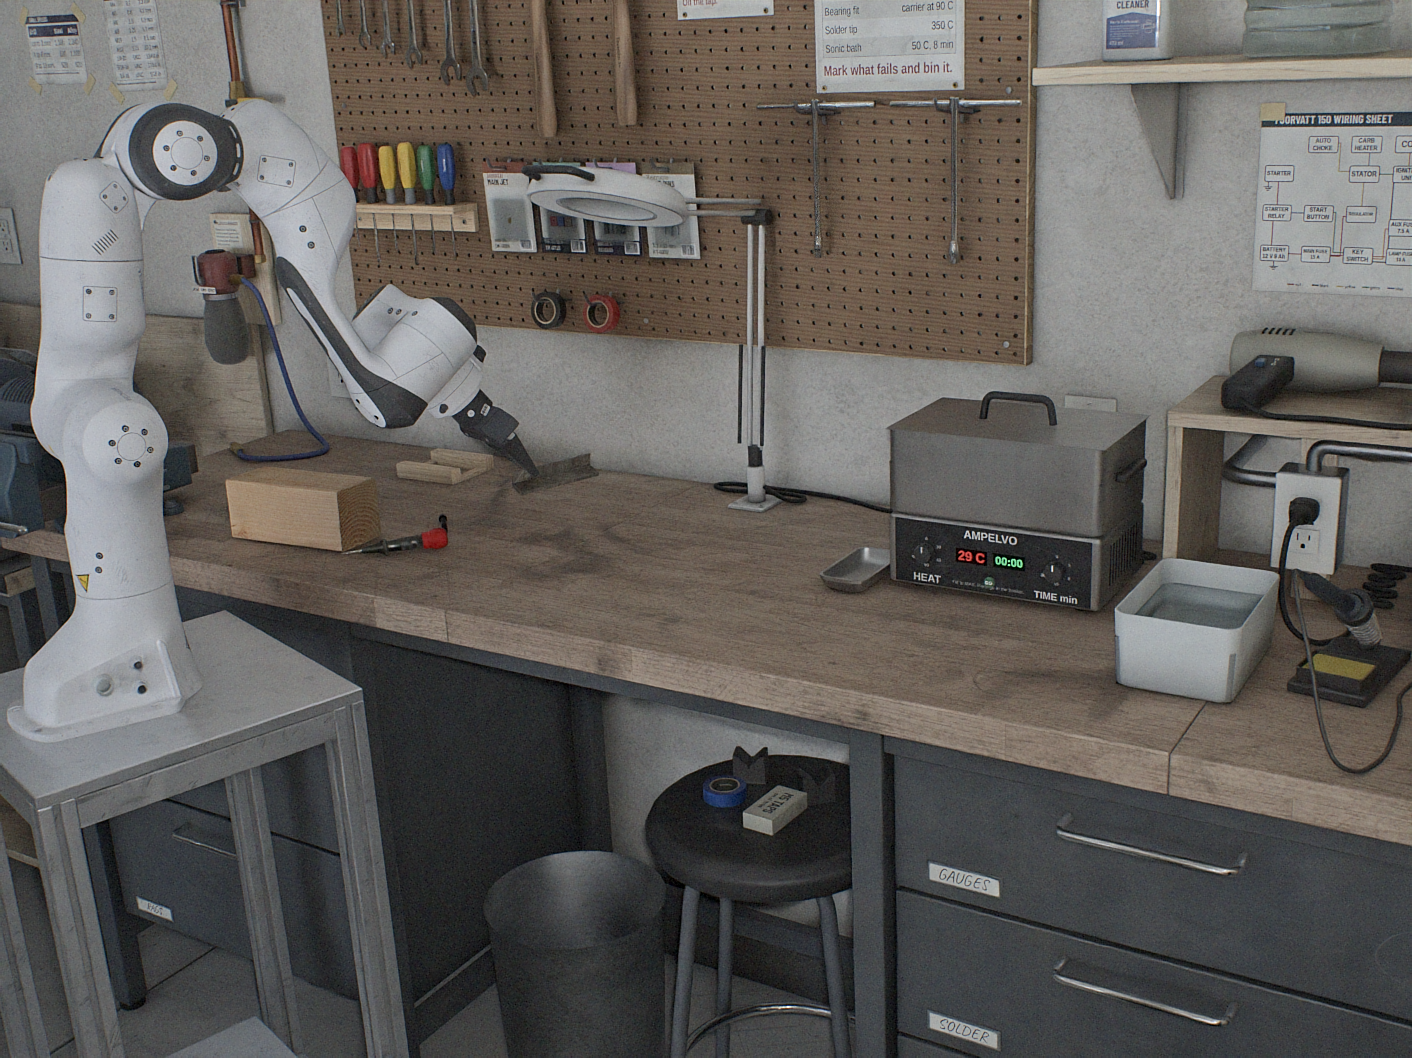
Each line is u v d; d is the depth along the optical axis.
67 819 1.669
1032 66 1.972
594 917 2.516
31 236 3.172
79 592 1.820
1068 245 2.032
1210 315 1.961
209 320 2.789
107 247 1.709
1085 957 1.664
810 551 2.103
